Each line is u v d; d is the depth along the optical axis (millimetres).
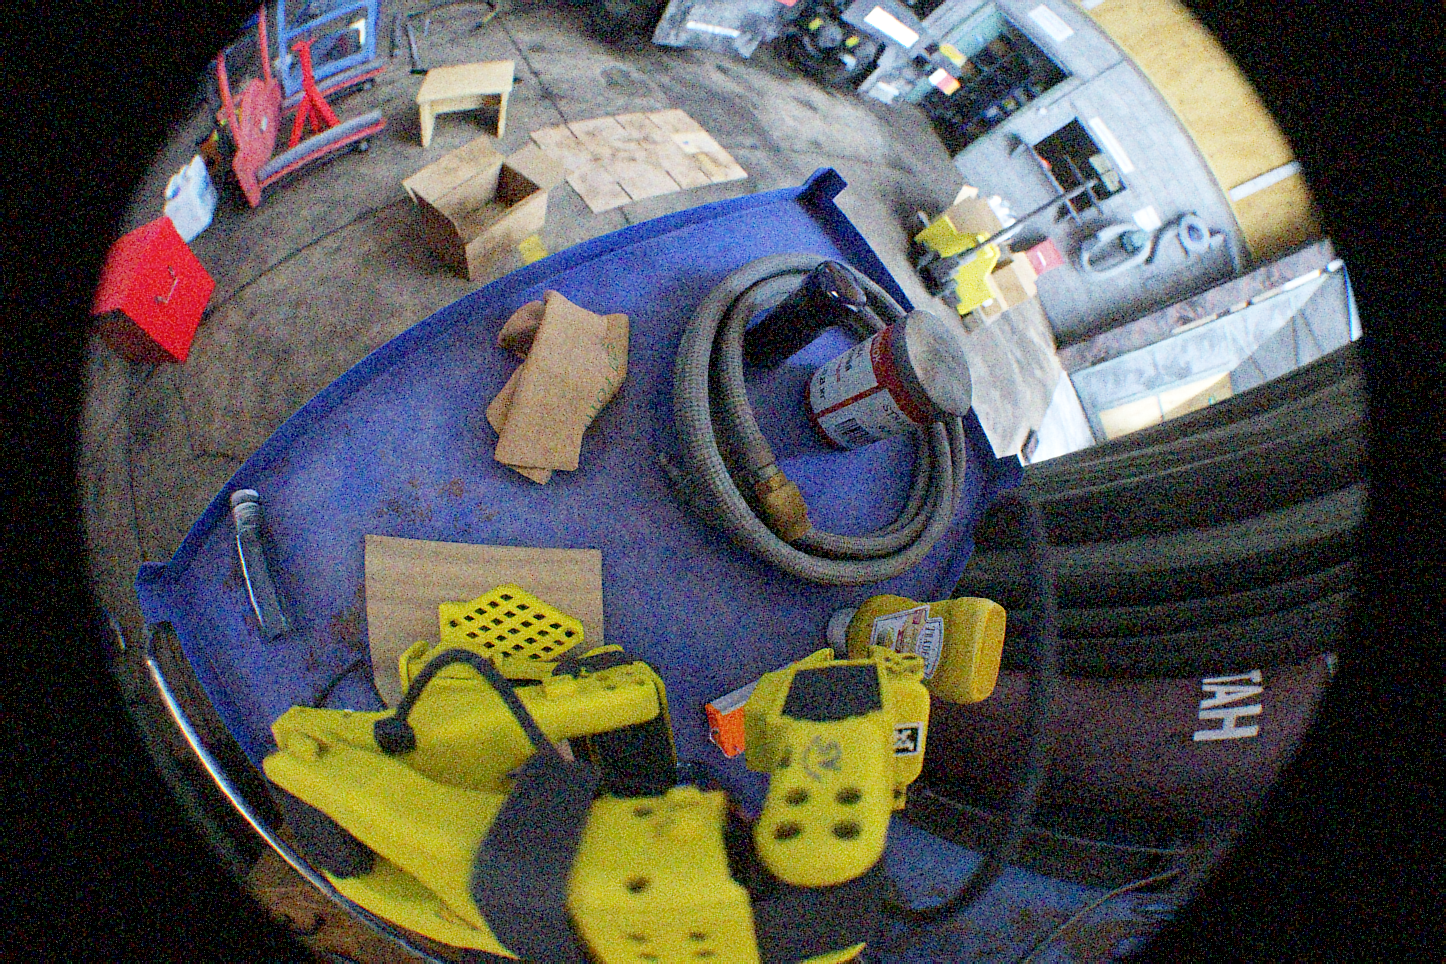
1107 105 1389
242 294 501
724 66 1732
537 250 1008
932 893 205
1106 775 212
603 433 265
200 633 77
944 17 1965
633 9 1053
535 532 232
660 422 285
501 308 247
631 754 106
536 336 207
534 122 1074
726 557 286
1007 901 139
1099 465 610
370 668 160
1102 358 2738
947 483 356
